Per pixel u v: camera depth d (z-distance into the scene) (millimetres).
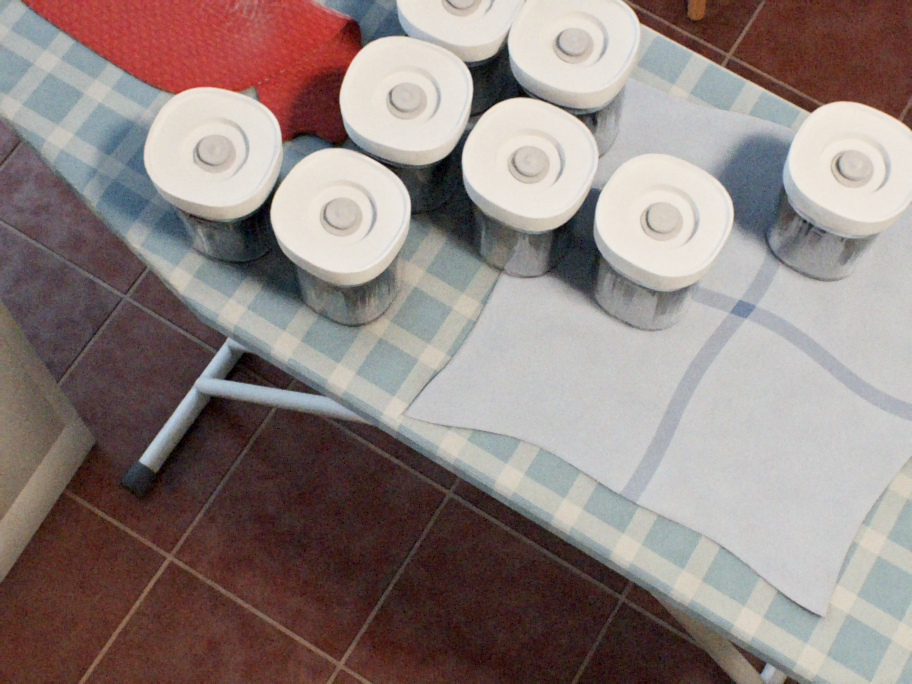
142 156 1065
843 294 1039
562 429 1000
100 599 1836
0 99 1079
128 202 1052
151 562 1854
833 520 983
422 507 1888
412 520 1882
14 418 1649
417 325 1025
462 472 997
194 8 1105
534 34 988
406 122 973
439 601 1846
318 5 1086
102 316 1969
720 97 1096
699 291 1039
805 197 949
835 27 2161
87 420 1917
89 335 1959
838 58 2142
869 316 1036
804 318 1034
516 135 968
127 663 1809
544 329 1026
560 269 1042
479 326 1025
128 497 1883
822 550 975
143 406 1926
